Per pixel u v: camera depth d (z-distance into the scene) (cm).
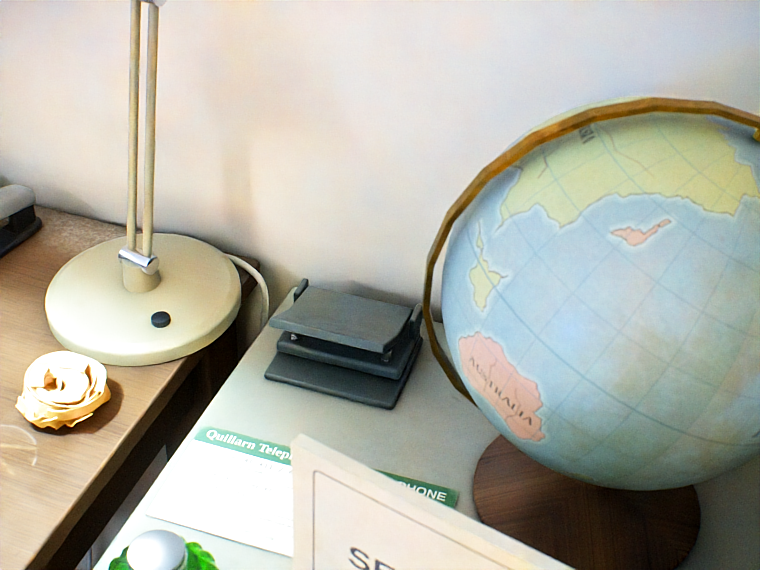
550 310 55.3
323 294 89.0
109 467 76.3
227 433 81.1
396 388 85.5
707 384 53.9
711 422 55.2
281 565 71.4
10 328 87.3
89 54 92.4
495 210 59.4
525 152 58.6
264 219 96.5
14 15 92.8
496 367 58.9
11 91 98.1
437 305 95.4
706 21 72.4
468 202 60.6
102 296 87.9
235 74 88.4
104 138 97.5
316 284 98.9
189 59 89.1
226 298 88.6
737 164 55.8
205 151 94.3
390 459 80.0
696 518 75.1
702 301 53.0
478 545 48.6
